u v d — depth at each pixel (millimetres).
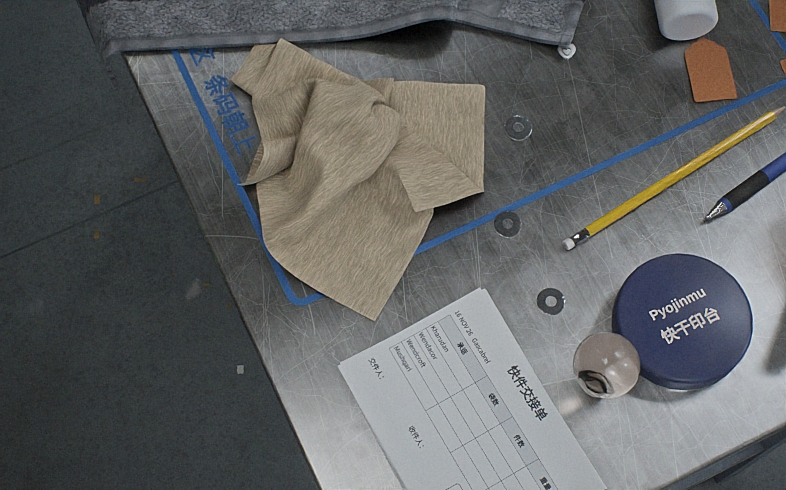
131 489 1442
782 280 744
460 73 803
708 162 775
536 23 812
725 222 759
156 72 806
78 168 1609
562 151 780
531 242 755
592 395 711
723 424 709
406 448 701
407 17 801
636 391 718
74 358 1506
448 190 752
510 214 761
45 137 1627
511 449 701
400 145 778
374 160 746
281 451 1458
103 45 824
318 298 742
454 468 697
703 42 809
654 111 790
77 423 1474
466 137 782
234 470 1450
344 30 811
